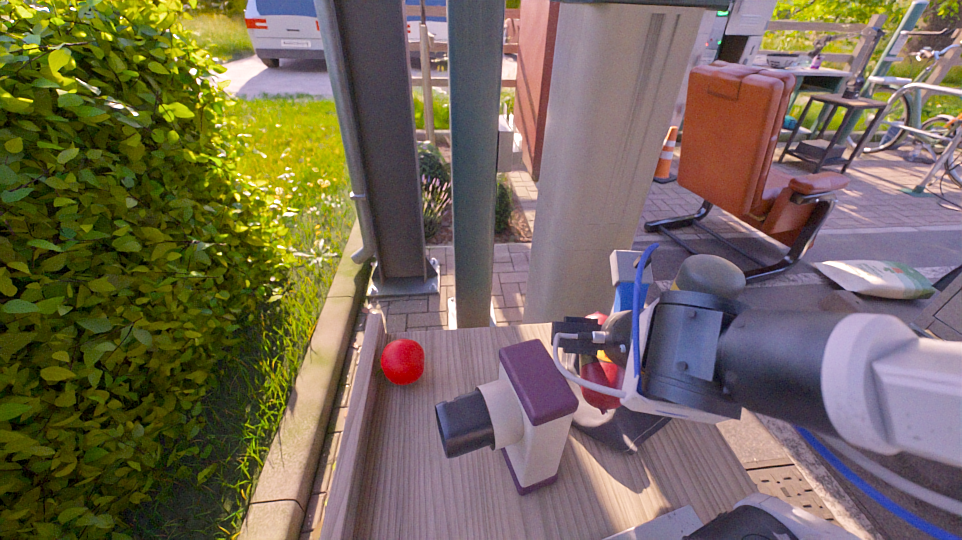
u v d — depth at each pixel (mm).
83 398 982
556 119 786
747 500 269
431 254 2251
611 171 745
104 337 982
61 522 836
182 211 1218
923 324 1363
